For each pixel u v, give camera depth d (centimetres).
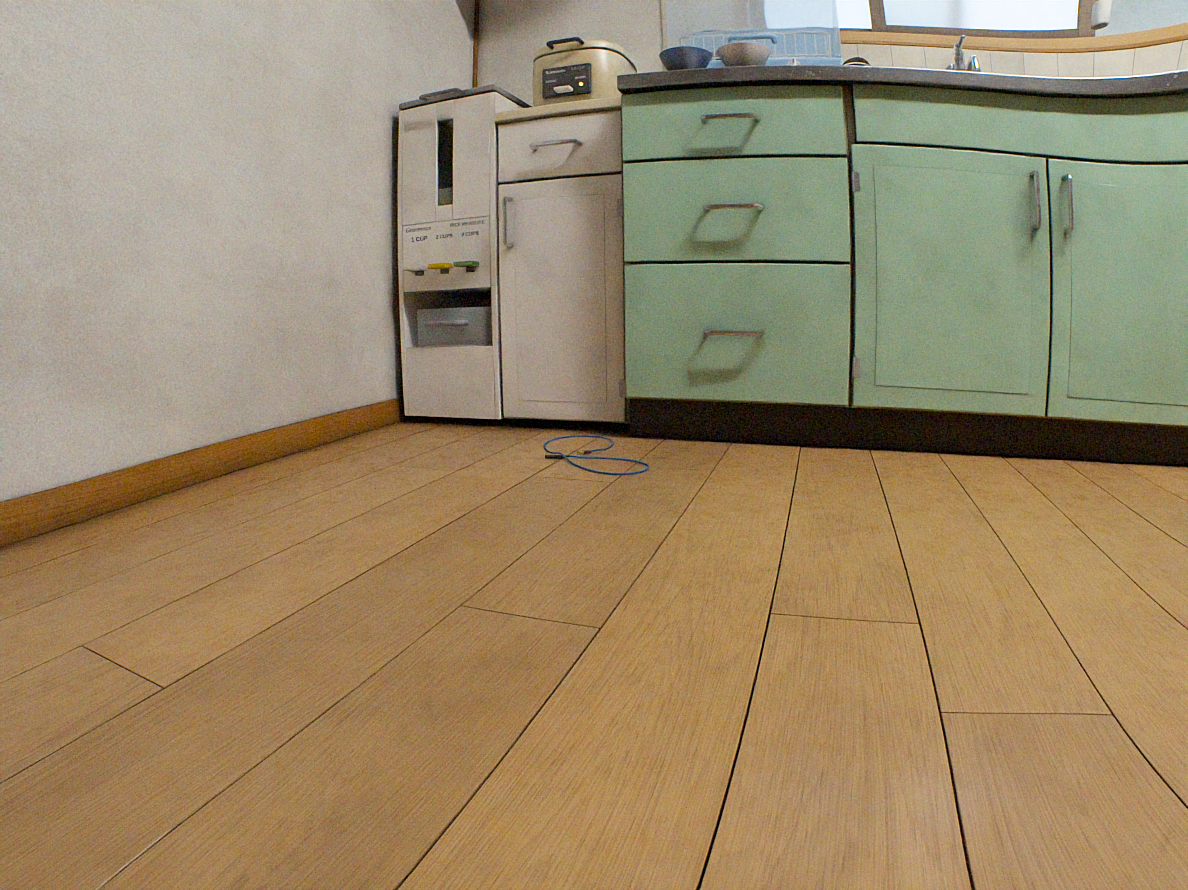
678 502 102.9
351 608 65.4
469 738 44.5
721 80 126.6
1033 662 48.9
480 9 197.6
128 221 93.9
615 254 152.0
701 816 36.2
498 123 155.7
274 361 134.6
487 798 38.0
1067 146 106.8
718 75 126.5
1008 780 35.0
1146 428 115.6
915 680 49.3
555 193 153.6
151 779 35.4
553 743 44.2
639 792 38.8
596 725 46.4
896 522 89.7
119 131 88.7
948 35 153.1
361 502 103.9
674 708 48.4
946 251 120.7
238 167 117.1
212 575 71.7
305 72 130.2
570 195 152.6
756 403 145.1
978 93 111.0
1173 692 41.1
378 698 49.1
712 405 148.3
